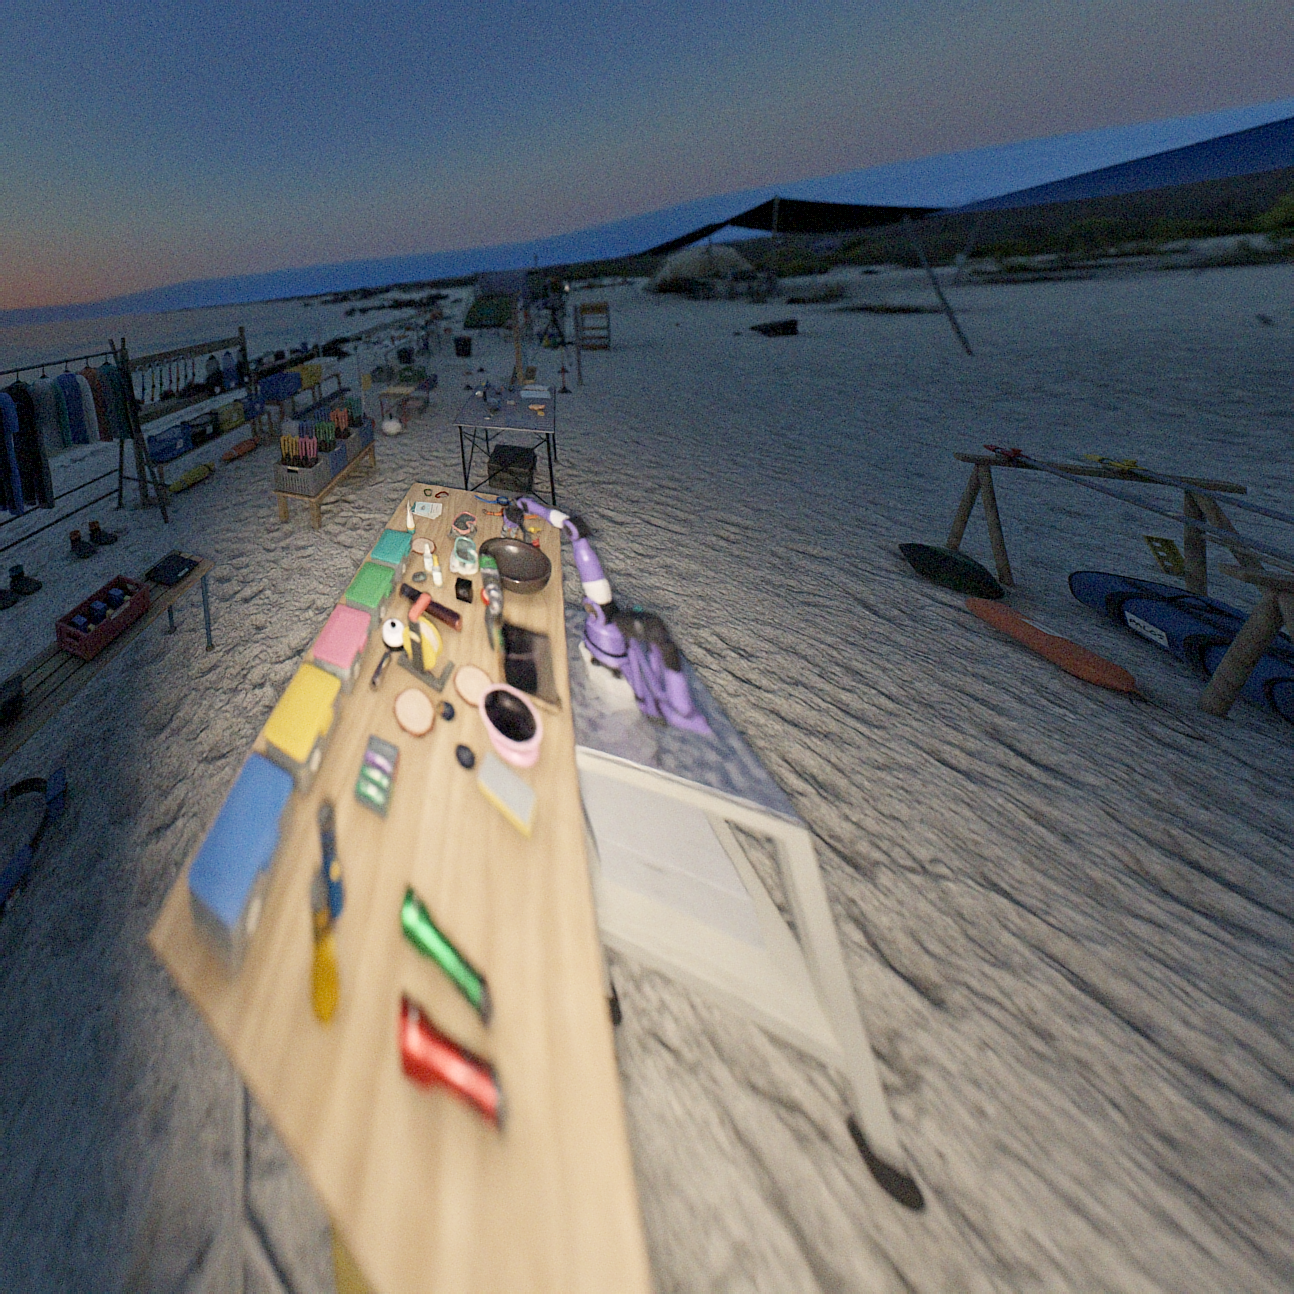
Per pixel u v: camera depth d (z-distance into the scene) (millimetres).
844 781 1738
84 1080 1325
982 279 13781
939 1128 1244
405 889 884
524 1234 698
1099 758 1896
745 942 1246
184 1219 1174
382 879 935
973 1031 1349
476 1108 737
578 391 6268
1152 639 2305
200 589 2862
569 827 986
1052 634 2216
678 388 5998
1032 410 4727
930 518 3110
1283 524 3168
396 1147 739
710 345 8449
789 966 1229
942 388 5394
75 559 3431
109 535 3623
